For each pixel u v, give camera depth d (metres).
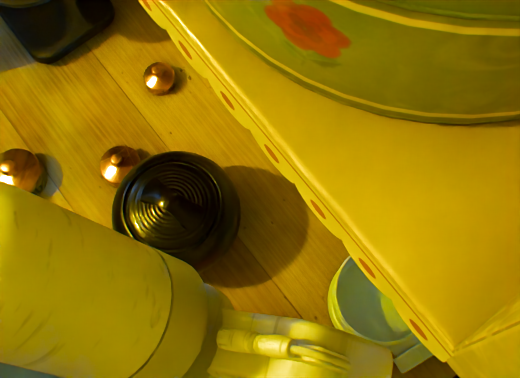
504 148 0.297
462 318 0.279
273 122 0.303
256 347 0.378
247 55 0.312
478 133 0.299
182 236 0.665
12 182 0.747
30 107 0.799
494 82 0.261
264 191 0.765
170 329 0.379
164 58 0.811
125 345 0.362
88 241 0.348
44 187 0.771
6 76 0.811
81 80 0.807
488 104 0.279
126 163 0.754
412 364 0.669
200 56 0.318
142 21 0.825
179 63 0.809
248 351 0.383
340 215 0.293
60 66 0.812
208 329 0.432
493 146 0.298
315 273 0.739
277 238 0.750
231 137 0.782
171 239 0.664
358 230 0.290
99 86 0.804
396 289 0.286
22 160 0.754
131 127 0.789
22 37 0.797
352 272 0.724
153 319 0.372
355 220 0.291
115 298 0.352
